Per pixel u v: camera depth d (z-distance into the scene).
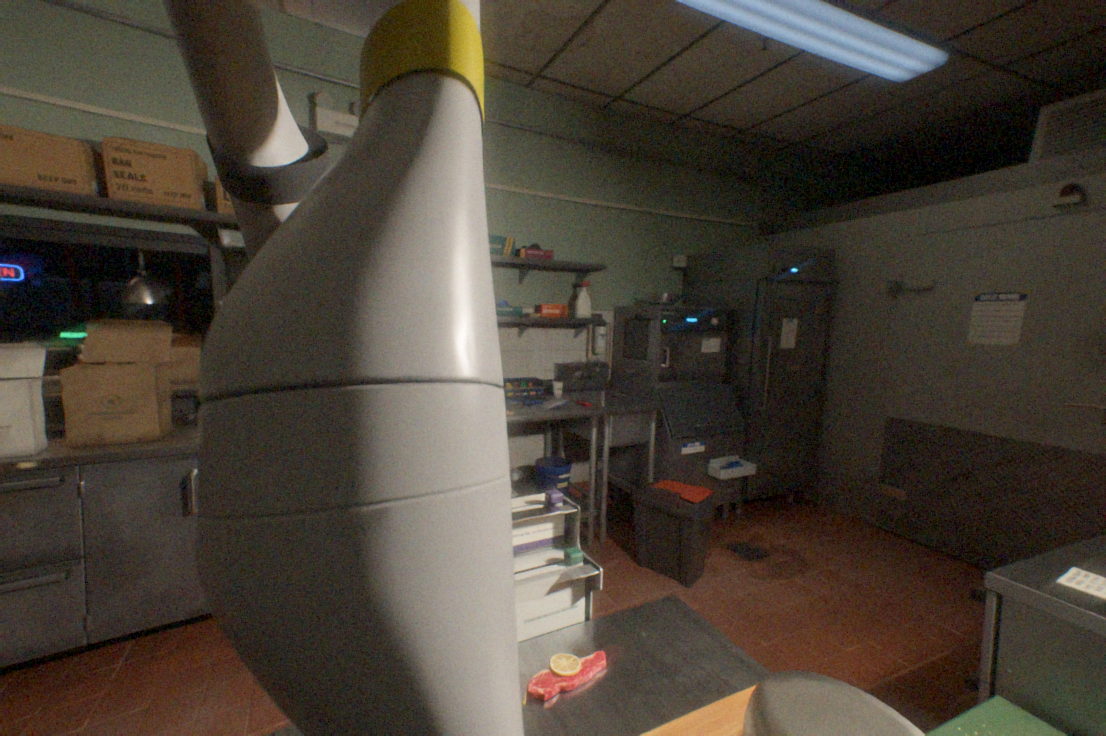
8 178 1.997
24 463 1.784
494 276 3.201
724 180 4.019
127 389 1.962
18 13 2.160
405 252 0.130
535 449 3.512
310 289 0.122
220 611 0.121
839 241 3.667
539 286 3.364
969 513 3.030
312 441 0.115
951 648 2.278
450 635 0.123
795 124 3.708
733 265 3.490
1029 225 2.776
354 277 0.124
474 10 0.165
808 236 3.877
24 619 1.846
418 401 0.124
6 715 1.838
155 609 2.006
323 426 0.116
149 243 2.417
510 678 0.139
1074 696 1.098
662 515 2.661
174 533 1.997
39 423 1.877
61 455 1.828
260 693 1.870
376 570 0.115
